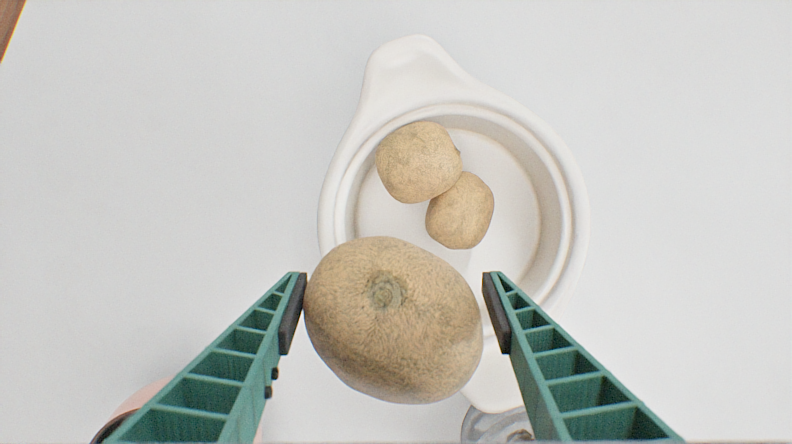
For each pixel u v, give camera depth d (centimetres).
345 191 35.2
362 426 40.9
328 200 34.3
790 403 40.3
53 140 41.5
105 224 41.4
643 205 40.6
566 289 34.0
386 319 13.1
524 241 40.1
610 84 40.8
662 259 40.6
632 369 40.6
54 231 41.5
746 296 40.4
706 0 40.7
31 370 41.4
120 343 41.3
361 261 13.7
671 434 9.1
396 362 13.1
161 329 41.3
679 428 40.5
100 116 41.5
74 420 41.3
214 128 41.3
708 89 40.6
